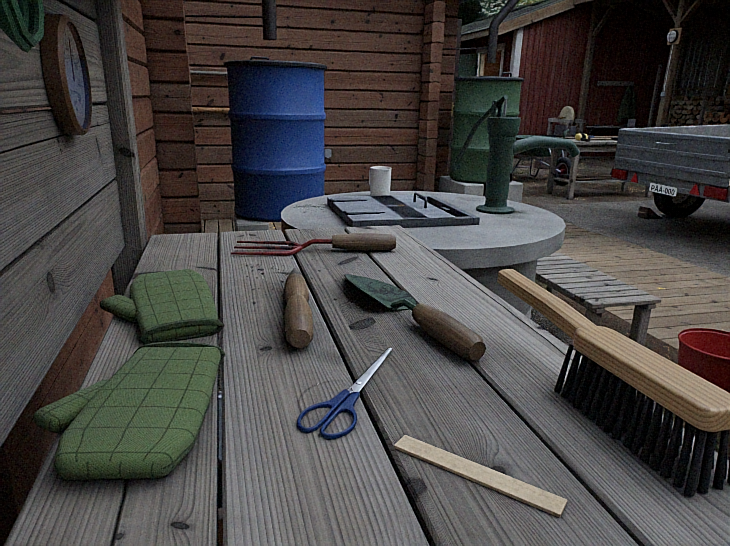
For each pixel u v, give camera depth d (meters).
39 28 0.432
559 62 10.441
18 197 0.499
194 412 0.450
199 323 0.632
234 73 3.140
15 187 0.494
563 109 10.289
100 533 0.355
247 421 0.474
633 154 4.839
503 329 0.674
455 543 0.350
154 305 0.671
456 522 0.367
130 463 0.389
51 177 0.598
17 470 0.954
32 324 0.514
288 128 3.163
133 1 2.744
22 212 0.507
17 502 0.948
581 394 0.499
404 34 5.060
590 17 10.324
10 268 0.478
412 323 0.686
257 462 0.422
